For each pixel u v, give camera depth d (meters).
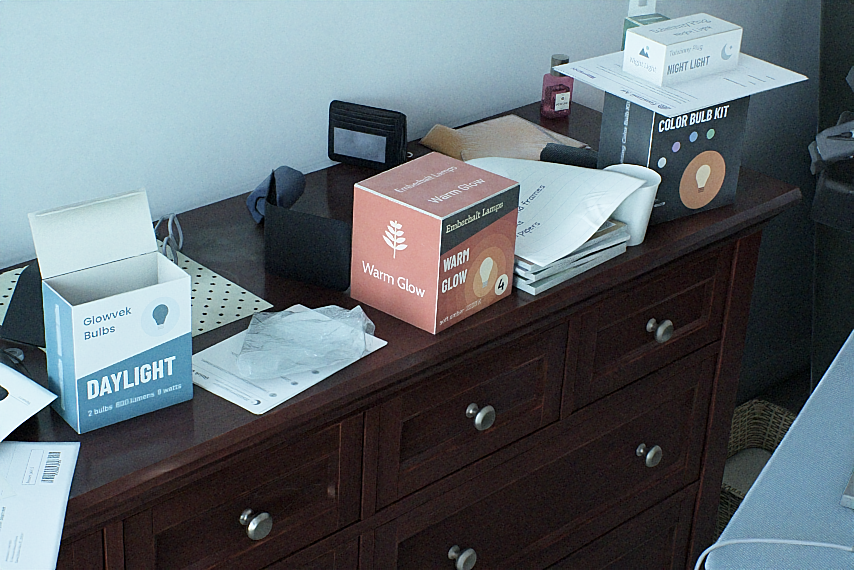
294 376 1.824
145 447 1.683
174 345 1.729
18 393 1.693
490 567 2.256
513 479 2.202
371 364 1.861
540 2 2.605
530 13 2.598
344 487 1.950
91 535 1.683
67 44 2.001
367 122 2.334
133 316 1.681
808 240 3.528
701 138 2.230
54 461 1.650
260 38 2.217
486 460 2.137
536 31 2.624
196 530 1.805
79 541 1.674
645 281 2.251
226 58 2.187
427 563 2.145
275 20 2.224
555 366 2.174
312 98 2.327
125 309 1.671
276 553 1.905
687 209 2.274
